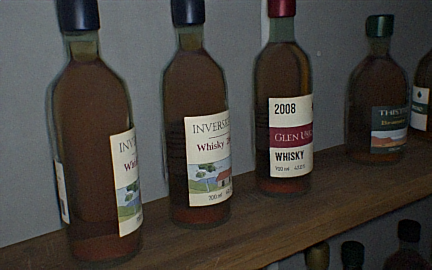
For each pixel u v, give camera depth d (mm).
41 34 531
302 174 624
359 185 667
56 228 582
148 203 638
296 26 752
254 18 700
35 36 528
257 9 701
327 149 833
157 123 636
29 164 549
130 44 594
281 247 521
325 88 819
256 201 628
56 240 550
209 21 655
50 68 543
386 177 693
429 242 1113
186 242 528
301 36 763
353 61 848
